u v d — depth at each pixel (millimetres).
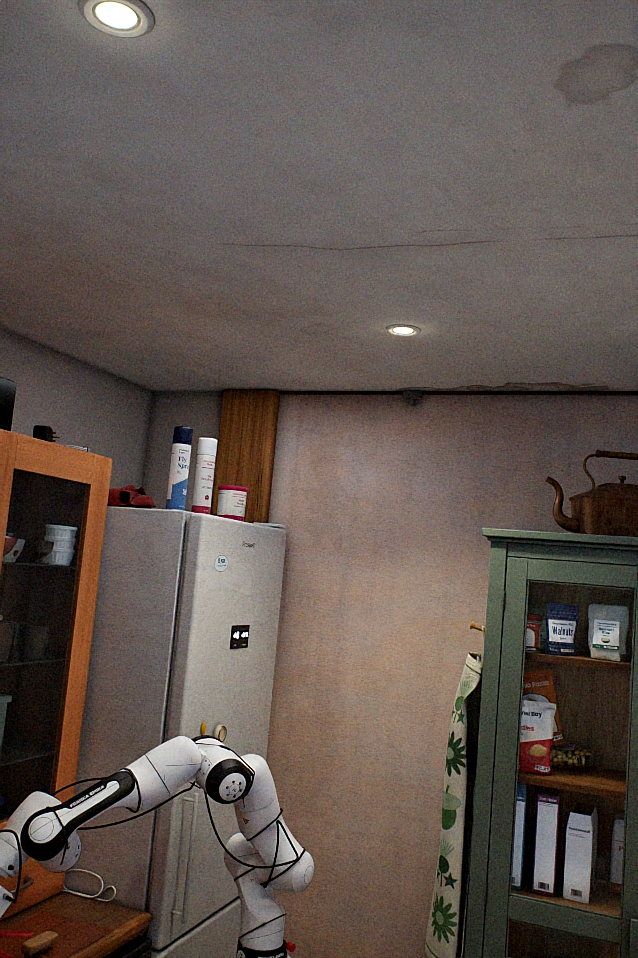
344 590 2954
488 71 1098
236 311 2216
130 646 2481
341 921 2802
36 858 1822
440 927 2318
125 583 2516
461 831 2327
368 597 2919
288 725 2961
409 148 1310
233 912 2718
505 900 2268
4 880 2198
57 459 2327
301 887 2134
